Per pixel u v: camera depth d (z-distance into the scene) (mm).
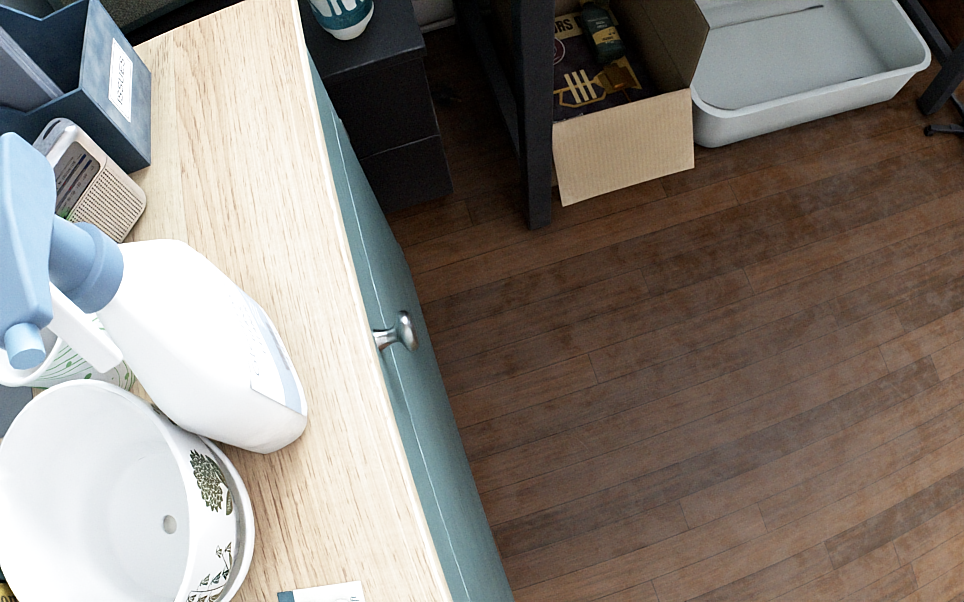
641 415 1175
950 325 1210
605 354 1211
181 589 281
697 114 1244
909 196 1302
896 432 1147
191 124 498
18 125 384
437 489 591
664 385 1190
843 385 1180
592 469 1147
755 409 1172
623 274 1257
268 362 371
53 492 348
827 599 1055
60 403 327
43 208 205
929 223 1281
